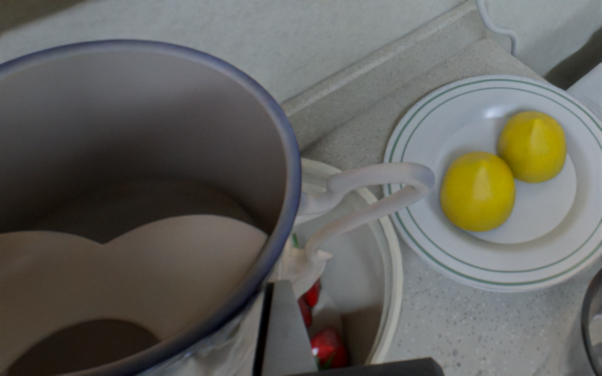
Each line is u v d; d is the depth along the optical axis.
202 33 0.329
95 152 0.155
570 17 0.718
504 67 0.520
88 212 0.178
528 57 0.689
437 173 0.422
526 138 0.411
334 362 0.296
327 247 0.351
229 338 0.120
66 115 0.136
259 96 0.134
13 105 0.121
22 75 0.117
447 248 0.368
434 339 0.340
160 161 0.172
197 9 0.318
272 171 0.142
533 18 0.641
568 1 0.687
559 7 0.677
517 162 0.414
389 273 0.290
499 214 0.383
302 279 0.182
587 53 0.837
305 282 0.182
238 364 0.147
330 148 0.438
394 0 0.441
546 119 0.424
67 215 0.173
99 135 0.149
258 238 0.117
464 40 0.525
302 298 0.327
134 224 0.182
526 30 0.644
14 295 0.095
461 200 0.376
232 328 0.113
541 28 0.671
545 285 0.353
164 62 0.134
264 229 0.166
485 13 0.449
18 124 0.126
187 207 0.191
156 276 0.106
